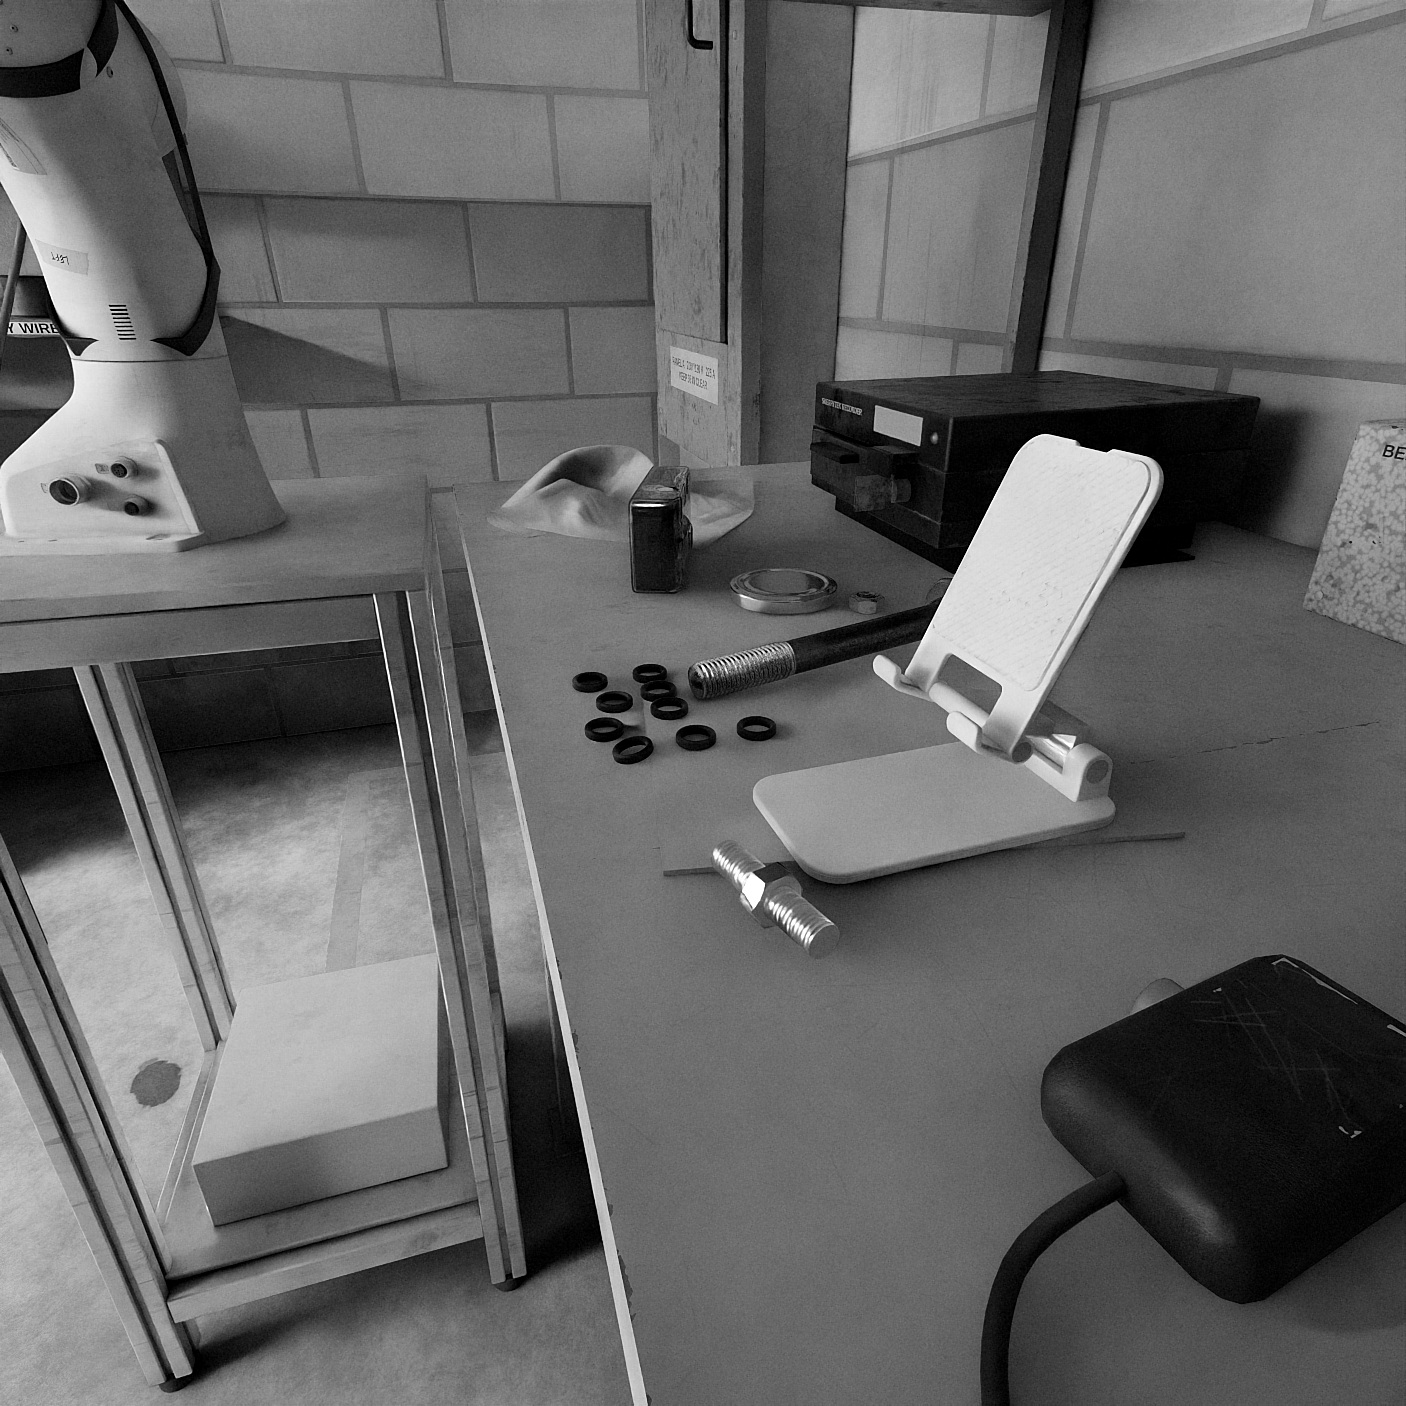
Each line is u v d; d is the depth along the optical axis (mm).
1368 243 612
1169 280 768
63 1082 801
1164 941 283
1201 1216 180
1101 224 834
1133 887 308
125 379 714
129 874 1824
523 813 361
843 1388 172
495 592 596
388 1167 1029
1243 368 713
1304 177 649
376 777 2162
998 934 286
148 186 670
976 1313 184
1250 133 684
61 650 656
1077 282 874
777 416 1399
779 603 549
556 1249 1122
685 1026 252
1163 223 768
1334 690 450
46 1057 786
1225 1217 178
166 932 1144
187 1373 987
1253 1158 186
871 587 602
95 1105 847
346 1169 1013
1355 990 265
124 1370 1015
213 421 755
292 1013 1139
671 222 1543
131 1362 1022
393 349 2054
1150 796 361
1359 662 481
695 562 656
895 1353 177
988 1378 169
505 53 1894
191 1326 999
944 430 576
